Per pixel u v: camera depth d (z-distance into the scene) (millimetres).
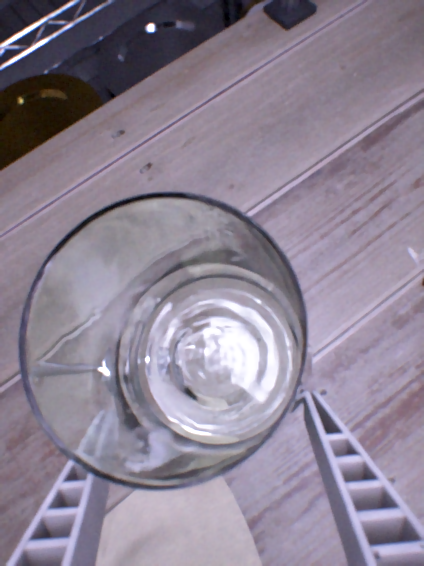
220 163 590
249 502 440
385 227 528
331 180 560
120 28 1092
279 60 643
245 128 606
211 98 632
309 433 135
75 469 121
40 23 606
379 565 89
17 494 470
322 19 662
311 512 430
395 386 462
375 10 656
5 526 460
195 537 433
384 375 468
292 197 558
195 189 580
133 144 620
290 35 658
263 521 432
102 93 1342
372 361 474
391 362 471
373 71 615
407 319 486
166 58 1054
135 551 428
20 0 998
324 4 673
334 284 510
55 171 620
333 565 412
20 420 499
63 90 1023
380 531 97
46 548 97
